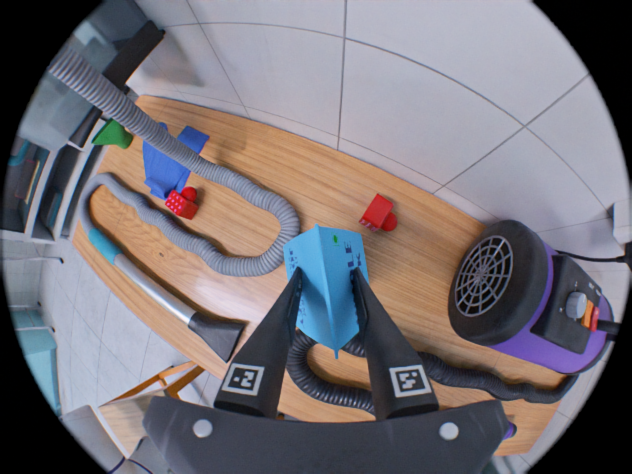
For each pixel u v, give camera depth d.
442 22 0.108
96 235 0.378
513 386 0.299
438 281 0.366
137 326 0.943
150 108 0.454
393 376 0.070
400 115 0.245
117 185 0.398
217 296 0.383
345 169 0.399
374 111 0.262
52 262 1.043
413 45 0.144
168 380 0.899
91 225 0.395
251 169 0.409
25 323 0.773
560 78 0.080
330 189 0.396
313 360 0.361
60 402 0.881
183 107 0.444
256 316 0.376
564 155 0.135
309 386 0.319
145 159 0.427
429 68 0.159
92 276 0.997
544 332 0.150
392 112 0.247
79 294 0.990
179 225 0.405
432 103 0.199
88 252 0.415
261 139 0.417
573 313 0.135
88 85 0.123
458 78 0.151
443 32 0.116
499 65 0.113
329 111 0.305
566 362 0.172
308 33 0.176
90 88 0.127
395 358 0.079
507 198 0.267
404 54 0.158
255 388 0.067
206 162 0.361
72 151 0.994
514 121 0.152
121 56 0.165
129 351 0.927
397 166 0.368
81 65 0.102
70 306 0.985
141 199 0.390
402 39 0.143
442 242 0.374
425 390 0.062
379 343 0.090
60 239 1.058
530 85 0.107
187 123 0.436
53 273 1.030
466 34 0.106
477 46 0.110
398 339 0.090
